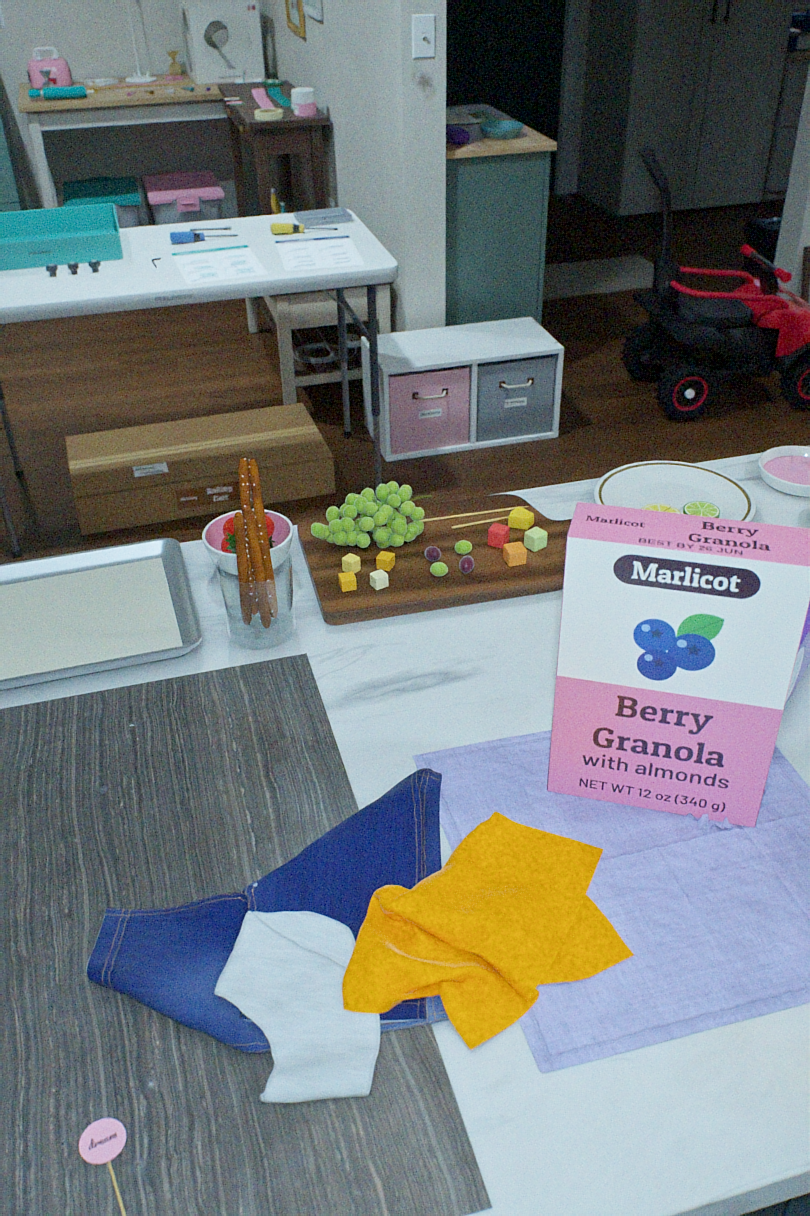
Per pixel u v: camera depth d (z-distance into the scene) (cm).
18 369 423.3
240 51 537.9
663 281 364.0
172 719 111.4
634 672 91.7
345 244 305.0
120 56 528.1
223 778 104.2
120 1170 73.2
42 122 480.9
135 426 379.5
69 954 87.7
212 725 110.5
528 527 138.4
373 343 307.2
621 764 98.0
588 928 89.1
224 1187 72.2
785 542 84.7
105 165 553.2
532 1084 78.2
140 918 90.0
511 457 356.1
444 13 318.1
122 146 550.5
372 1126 75.5
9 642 122.3
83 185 537.5
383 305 372.7
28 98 486.0
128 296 273.4
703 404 372.3
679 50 544.8
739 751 93.6
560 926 88.8
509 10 566.8
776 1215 83.6
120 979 84.0
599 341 438.9
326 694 114.7
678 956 86.9
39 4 507.1
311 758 106.3
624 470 151.4
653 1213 70.7
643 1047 80.5
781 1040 80.8
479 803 101.2
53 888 93.3
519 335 359.1
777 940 88.0
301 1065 78.0
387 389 340.4
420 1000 83.1
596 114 589.1
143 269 289.1
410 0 313.7
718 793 96.9
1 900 92.4
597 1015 82.6
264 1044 80.1
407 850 94.4
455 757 106.4
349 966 84.4
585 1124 75.7
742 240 548.7
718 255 529.1
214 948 86.5
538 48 582.2
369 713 112.1
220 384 408.5
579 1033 81.4
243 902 89.5
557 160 616.8
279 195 526.1
